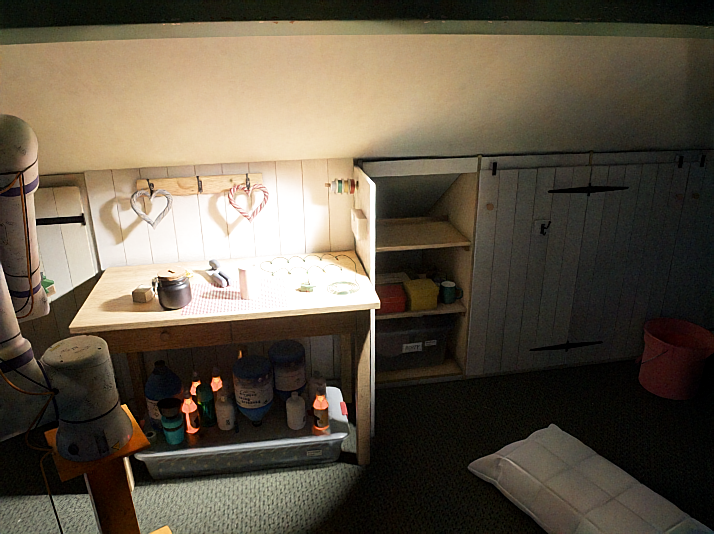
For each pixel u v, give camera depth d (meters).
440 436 2.434
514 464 2.057
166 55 1.478
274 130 2.004
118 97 1.661
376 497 2.104
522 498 1.986
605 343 2.898
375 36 1.496
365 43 1.524
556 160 2.500
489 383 2.814
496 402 2.662
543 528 1.918
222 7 1.152
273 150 2.179
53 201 2.179
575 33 1.316
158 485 2.167
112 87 1.602
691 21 1.316
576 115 2.127
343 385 2.634
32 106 1.650
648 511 1.792
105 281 2.168
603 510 1.806
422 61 1.644
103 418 1.432
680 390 2.608
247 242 2.387
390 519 2.001
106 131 1.867
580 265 2.699
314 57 1.567
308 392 2.494
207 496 2.114
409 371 2.839
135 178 2.213
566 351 2.864
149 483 2.177
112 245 2.293
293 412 2.201
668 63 1.780
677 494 2.071
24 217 1.351
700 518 1.955
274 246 2.413
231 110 1.823
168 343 1.936
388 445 2.384
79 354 1.381
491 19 1.236
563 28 1.291
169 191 2.236
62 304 2.335
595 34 1.327
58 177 2.170
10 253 1.446
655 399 2.651
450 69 1.705
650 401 2.637
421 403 2.665
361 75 1.690
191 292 1.955
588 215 2.608
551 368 2.923
